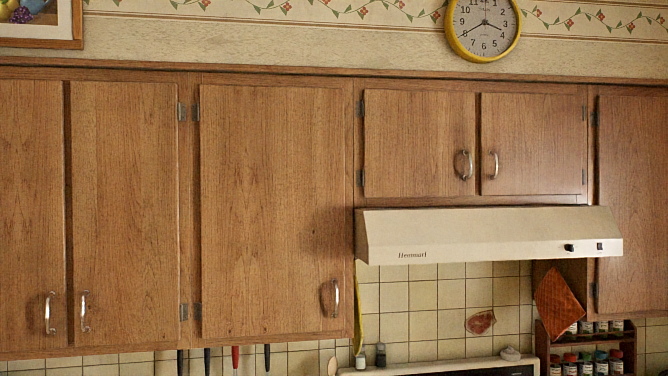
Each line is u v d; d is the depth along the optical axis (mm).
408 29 1406
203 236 1323
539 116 1497
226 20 1313
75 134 1260
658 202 1580
